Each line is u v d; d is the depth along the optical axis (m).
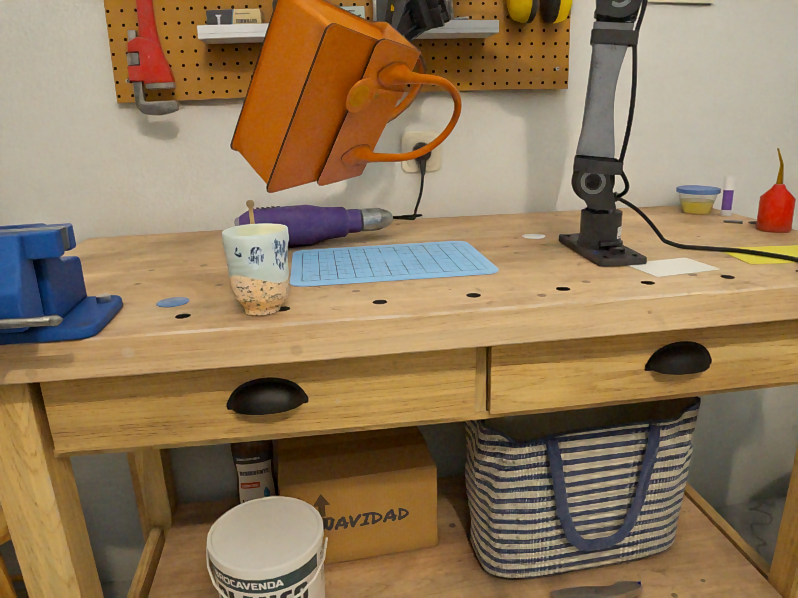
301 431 0.807
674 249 0.988
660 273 0.850
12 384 0.723
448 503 1.361
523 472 1.059
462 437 1.501
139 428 0.774
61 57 1.135
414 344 0.732
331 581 1.143
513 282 0.833
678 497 1.149
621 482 1.095
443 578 1.142
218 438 0.793
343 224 1.084
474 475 1.108
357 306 0.754
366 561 1.192
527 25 1.216
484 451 1.061
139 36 1.077
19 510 0.772
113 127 1.185
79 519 0.845
